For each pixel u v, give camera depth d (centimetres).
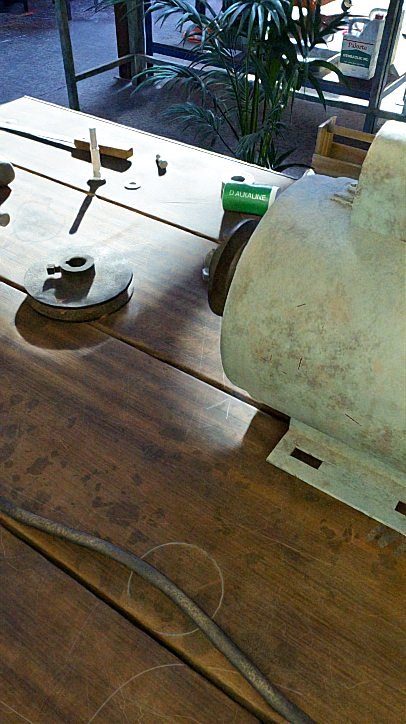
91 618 33.5
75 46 423.7
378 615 33.8
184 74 169.1
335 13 501.6
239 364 37.5
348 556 36.5
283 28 155.8
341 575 35.6
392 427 32.5
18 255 60.9
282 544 37.0
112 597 34.5
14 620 33.4
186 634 32.9
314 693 30.8
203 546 36.8
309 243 33.4
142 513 38.5
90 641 32.6
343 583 35.2
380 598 34.5
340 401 33.7
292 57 166.2
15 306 54.6
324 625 33.4
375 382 31.8
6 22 467.5
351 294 31.9
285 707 29.6
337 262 32.5
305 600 34.4
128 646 32.4
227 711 30.1
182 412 45.1
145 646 32.4
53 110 90.6
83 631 32.9
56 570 35.6
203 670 32.1
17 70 382.9
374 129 312.5
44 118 88.2
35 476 40.6
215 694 30.7
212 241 64.1
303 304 33.0
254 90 177.5
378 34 295.4
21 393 46.4
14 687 30.8
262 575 35.5
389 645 32.6
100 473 40.8
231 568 35.8
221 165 77.2
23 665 31.6
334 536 37.5
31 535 37.3
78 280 53.9
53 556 36.5
